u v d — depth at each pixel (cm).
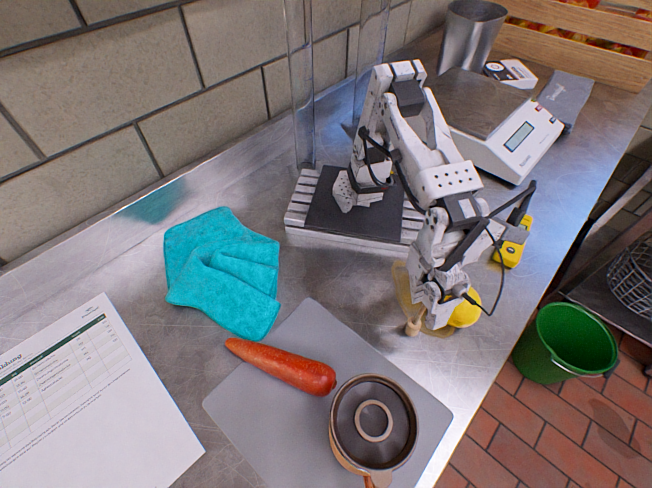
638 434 117.0
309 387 38.8
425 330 47.0
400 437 29.8
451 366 43.9
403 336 46.4
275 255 52.3
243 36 52.6
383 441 29.6
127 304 49.5
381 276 52.6
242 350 42.2
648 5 77.4
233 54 53.0
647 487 107.6
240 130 62.6
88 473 36.6
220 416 40.0
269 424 39.5
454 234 30.7
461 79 77.4
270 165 69.6
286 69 62.9
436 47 98.1
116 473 36.6
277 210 61.5
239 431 39.0
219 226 56.5
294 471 36.6
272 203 62.6
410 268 36.9
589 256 143.9
